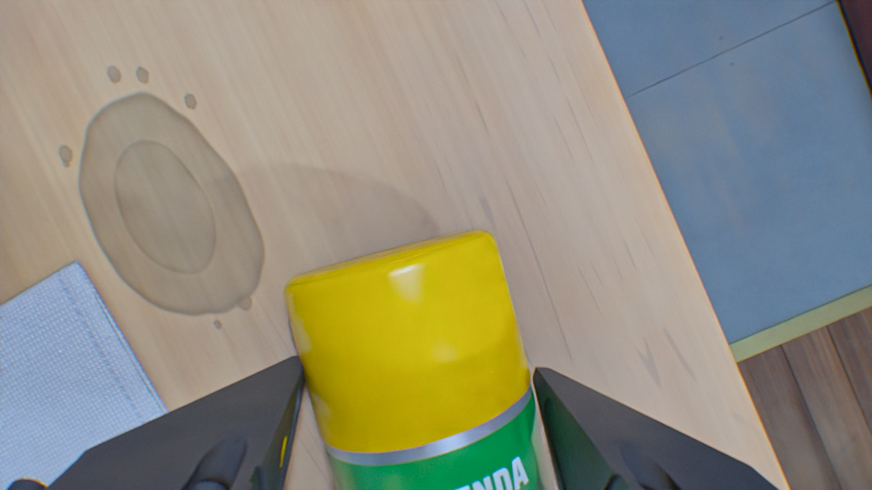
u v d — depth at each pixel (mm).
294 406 122
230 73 172
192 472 81
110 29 173
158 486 77
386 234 175
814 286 1030
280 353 179
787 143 1011
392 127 172
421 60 170
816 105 1003
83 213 178
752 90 1006
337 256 176
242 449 90
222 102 173
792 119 1007
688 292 172
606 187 170
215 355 180
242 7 171
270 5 170
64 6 173
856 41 979
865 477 1056
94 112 175
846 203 1015
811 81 1000
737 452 175
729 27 999
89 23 173
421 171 172
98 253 179
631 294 173
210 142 175
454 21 168
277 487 107
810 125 1007
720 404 174
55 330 179
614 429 108
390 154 172
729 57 1003
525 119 170
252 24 171
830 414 1049
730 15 997
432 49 169
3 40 175
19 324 180
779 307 1037
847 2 964
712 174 1022
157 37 173
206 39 172
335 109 172
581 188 171
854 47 992
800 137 1009
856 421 1048
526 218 172
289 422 112
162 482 78
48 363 179
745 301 1038
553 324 175
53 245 180
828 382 1044
